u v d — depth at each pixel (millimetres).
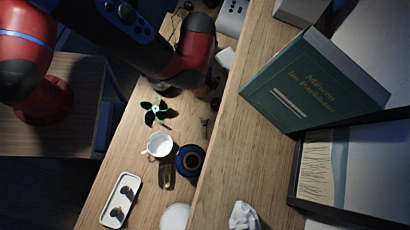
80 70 892
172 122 812
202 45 490
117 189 713
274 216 364
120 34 338
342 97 251
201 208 343
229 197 356
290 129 378
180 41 504
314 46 228
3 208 1326
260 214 360
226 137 381
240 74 420
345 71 229
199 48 484
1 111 795
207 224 339
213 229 339
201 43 490
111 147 745
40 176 1408
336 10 504
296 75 274
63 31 1676
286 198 376
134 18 339
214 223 341
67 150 808
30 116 787
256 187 370
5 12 514
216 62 916
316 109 296
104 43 345
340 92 248
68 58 894
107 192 708
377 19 373
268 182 377
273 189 375
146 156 762
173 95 840
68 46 1660
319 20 500
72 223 1380
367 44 375
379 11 374
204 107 854
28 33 523
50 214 1368
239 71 421
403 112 258
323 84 256
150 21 1862
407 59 296
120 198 708
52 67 872
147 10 1883
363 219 255
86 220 677
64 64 884
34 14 538
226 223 345
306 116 321
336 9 506
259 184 373
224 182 361
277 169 386
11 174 1378
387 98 231
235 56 441
